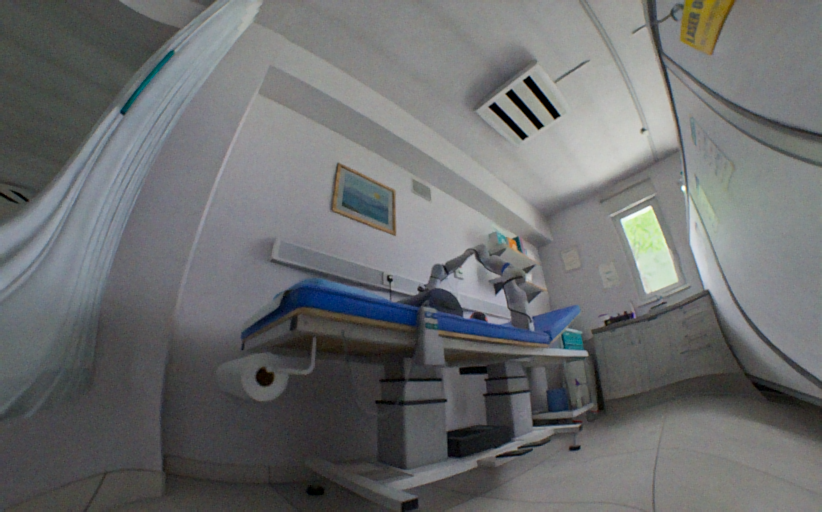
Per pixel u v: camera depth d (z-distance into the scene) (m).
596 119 2.202
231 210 1.315
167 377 0.891
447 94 2.115
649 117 2.043
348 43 1.741
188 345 0.992
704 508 0.466
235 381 0.573
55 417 0.461
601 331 2.353
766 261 0.681
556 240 3.476
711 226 1.076
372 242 1.831
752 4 0.408
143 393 0.643
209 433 0.905
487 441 1.090
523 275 1.364
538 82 1.888
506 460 0.930
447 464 0.882
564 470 0.951
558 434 1.767
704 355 1.480
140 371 0.665
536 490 0.803
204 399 0.951
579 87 1.940
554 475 0.922
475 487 0.960
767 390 1.384
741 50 0.444
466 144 2.585
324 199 1.712
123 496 0.474
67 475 0.448
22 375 0.309
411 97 2.147
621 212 2.930
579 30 1.499
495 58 1.816
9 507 0.418
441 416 1.012
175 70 0.717
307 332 0.610
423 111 2.266
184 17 1.172
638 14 1.238
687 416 1.045
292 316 0.626
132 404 0.601
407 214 2.163
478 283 2.434
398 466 0.860
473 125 2.384
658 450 0.753
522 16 1.503
